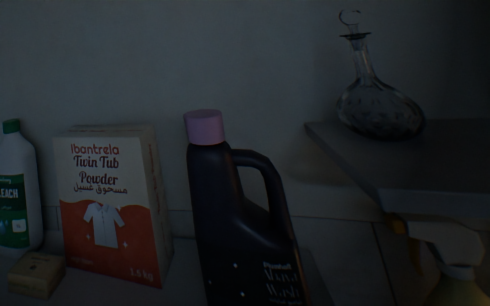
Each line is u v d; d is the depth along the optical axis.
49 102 0.712
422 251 0.481
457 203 0.294
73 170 0.563
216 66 0.597
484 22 0.479
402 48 0.505
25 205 0.609
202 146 0.444
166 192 0.608
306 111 0.541
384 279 0.492
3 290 0.528
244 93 0.576
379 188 0.313
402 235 0.489
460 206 0.294
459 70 0.482
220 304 0.409
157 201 0.528
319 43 0.543
